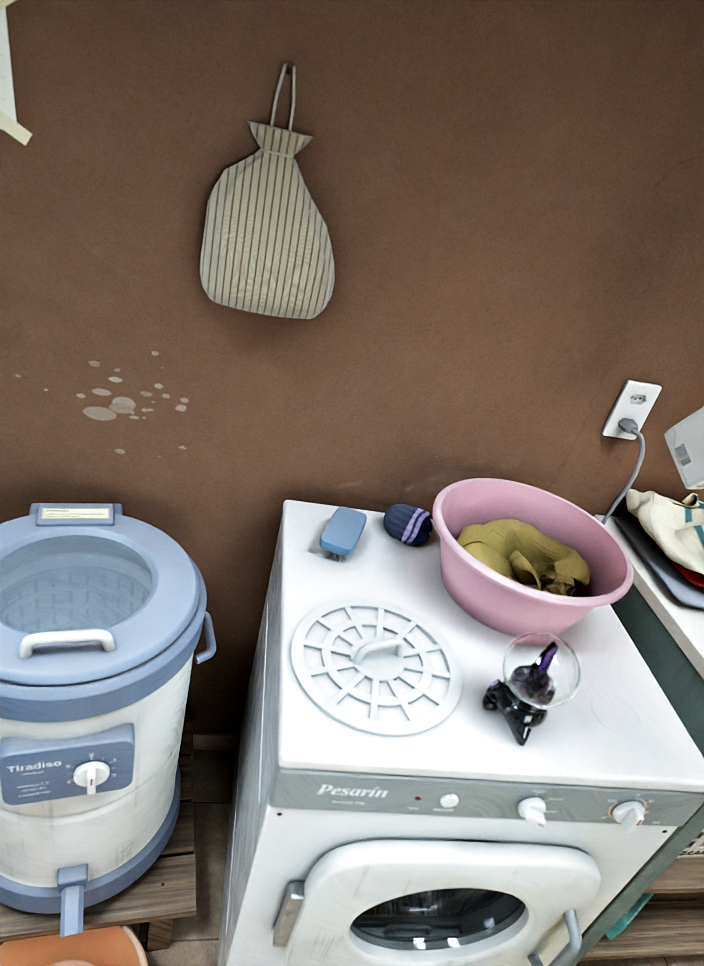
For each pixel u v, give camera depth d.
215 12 0.821
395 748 0.788
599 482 1.322
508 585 0.911
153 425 1.135
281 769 0.759
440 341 1.108
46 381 1.067
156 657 0.895
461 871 0.861
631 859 0.957
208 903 1.361
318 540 1.118
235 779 1.475
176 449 1.167
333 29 0.845
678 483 1.348
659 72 0.916
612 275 1.077
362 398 1.152
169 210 0.944
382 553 1.126
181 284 1.005
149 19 0.817
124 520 1.099
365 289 1.042
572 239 1.035
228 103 0.878
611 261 1.063
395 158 0.939
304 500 1.262
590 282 1.079
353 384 1.134
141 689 0.888
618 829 0.904
